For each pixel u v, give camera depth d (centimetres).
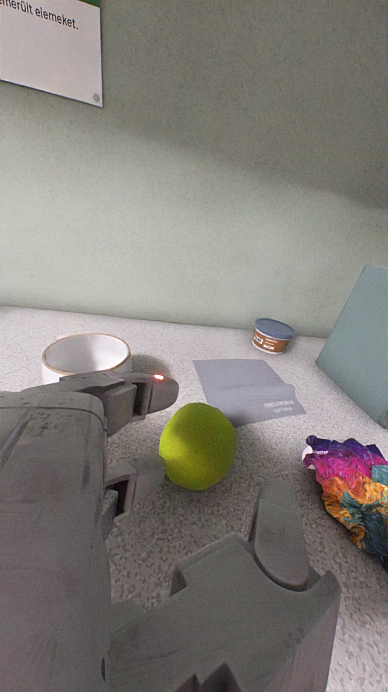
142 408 12.5
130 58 29.8
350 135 37.3
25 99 30.4
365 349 33.3
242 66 31.6
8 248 39.0
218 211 40.4
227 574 5.0
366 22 31.0
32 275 41.6
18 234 38.1
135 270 43.7
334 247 46.6
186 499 18.1
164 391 13.5
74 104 31.3
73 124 32.3
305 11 29.7
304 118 35.4
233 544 5.8
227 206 40.2
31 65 28.8
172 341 41.9
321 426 28.4
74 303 45.3
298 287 50.1
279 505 7.8
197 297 48.2
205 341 44.3
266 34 30.3
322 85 33.7
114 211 38.3
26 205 36.3
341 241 46.2
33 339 34.7
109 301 46.1
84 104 31.4
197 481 16.2
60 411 5.4
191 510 17.5
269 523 6.7
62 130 32.4
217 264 45.2
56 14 27.0
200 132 34.6
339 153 38.4
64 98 30.9
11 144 32.5
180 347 40.4
